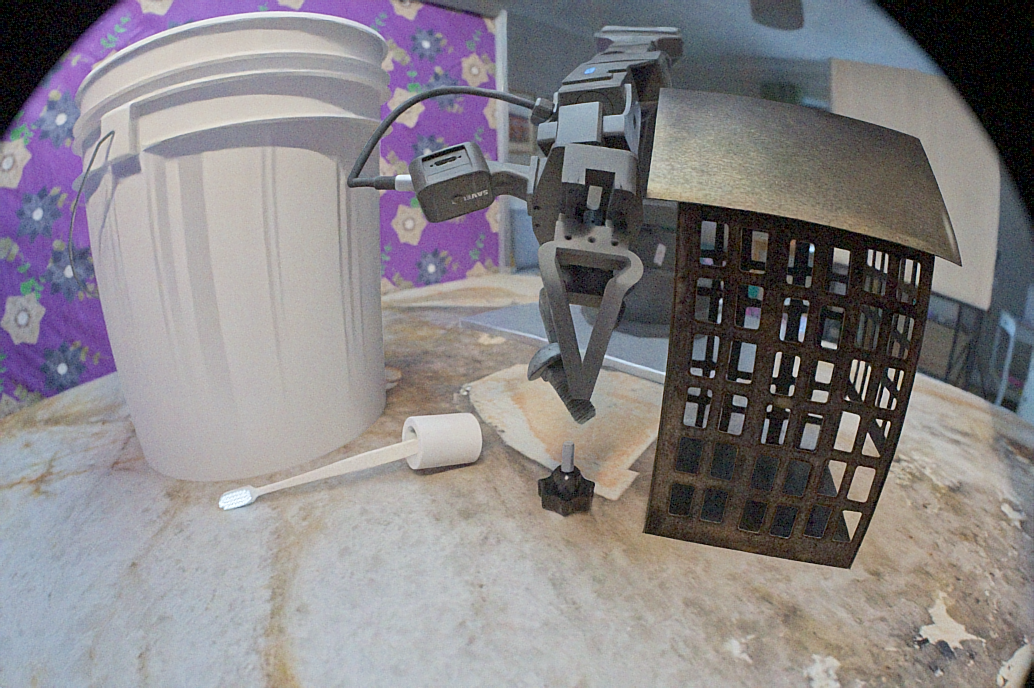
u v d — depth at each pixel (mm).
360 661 230
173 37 208
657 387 541
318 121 301
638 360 579
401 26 781
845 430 445
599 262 255
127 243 279
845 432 441
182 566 284
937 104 1149
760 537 285
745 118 227
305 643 238
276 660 226
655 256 690
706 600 261
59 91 413
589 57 3477
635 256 244
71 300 578
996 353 2676
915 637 207
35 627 212
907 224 179
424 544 314
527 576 287
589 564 294
